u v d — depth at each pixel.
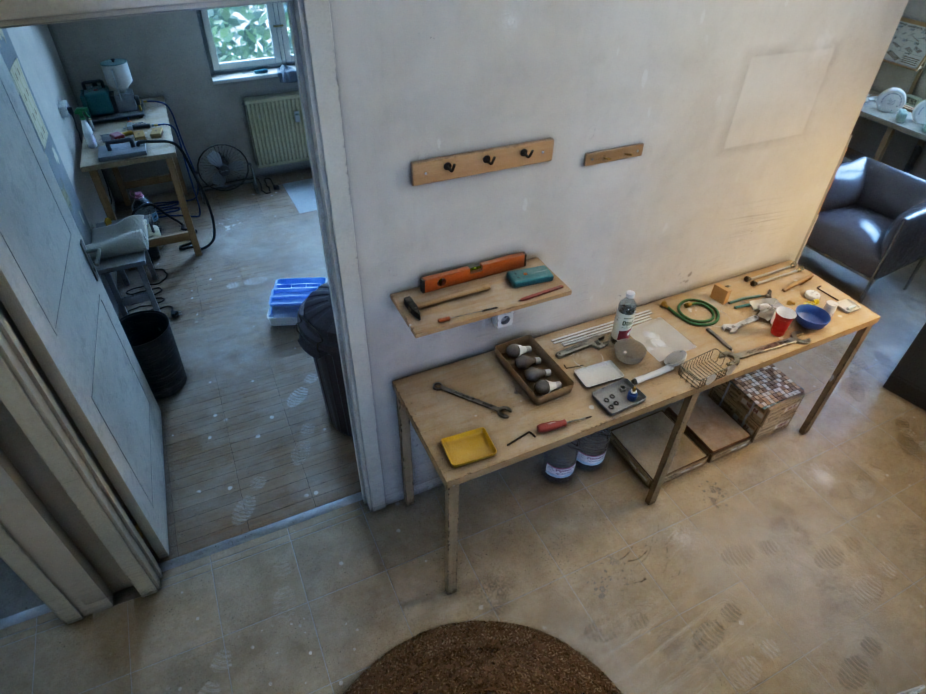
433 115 1.632
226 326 3.638
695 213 2.369
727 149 2.223
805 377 3.365
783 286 2.700
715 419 3.003
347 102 1.509
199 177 5.042
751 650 2.204
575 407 2.098
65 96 3.951
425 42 1.501
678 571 2.449
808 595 2.371
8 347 1.541
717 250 2.586
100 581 2.235
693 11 1.786
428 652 2.179
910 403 3.215
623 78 1.827
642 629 2.264
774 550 2.526
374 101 1.538
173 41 4.360
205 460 2.852
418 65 1.530
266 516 2.622
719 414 3.030
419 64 1.529
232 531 2.561
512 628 2.254
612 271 2.365
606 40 1.720
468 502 2.696
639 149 2.016
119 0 1.173
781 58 2.059
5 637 2.190
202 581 2.383
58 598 2.124
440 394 2.138
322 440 2.961
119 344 2.562
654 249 2.395
